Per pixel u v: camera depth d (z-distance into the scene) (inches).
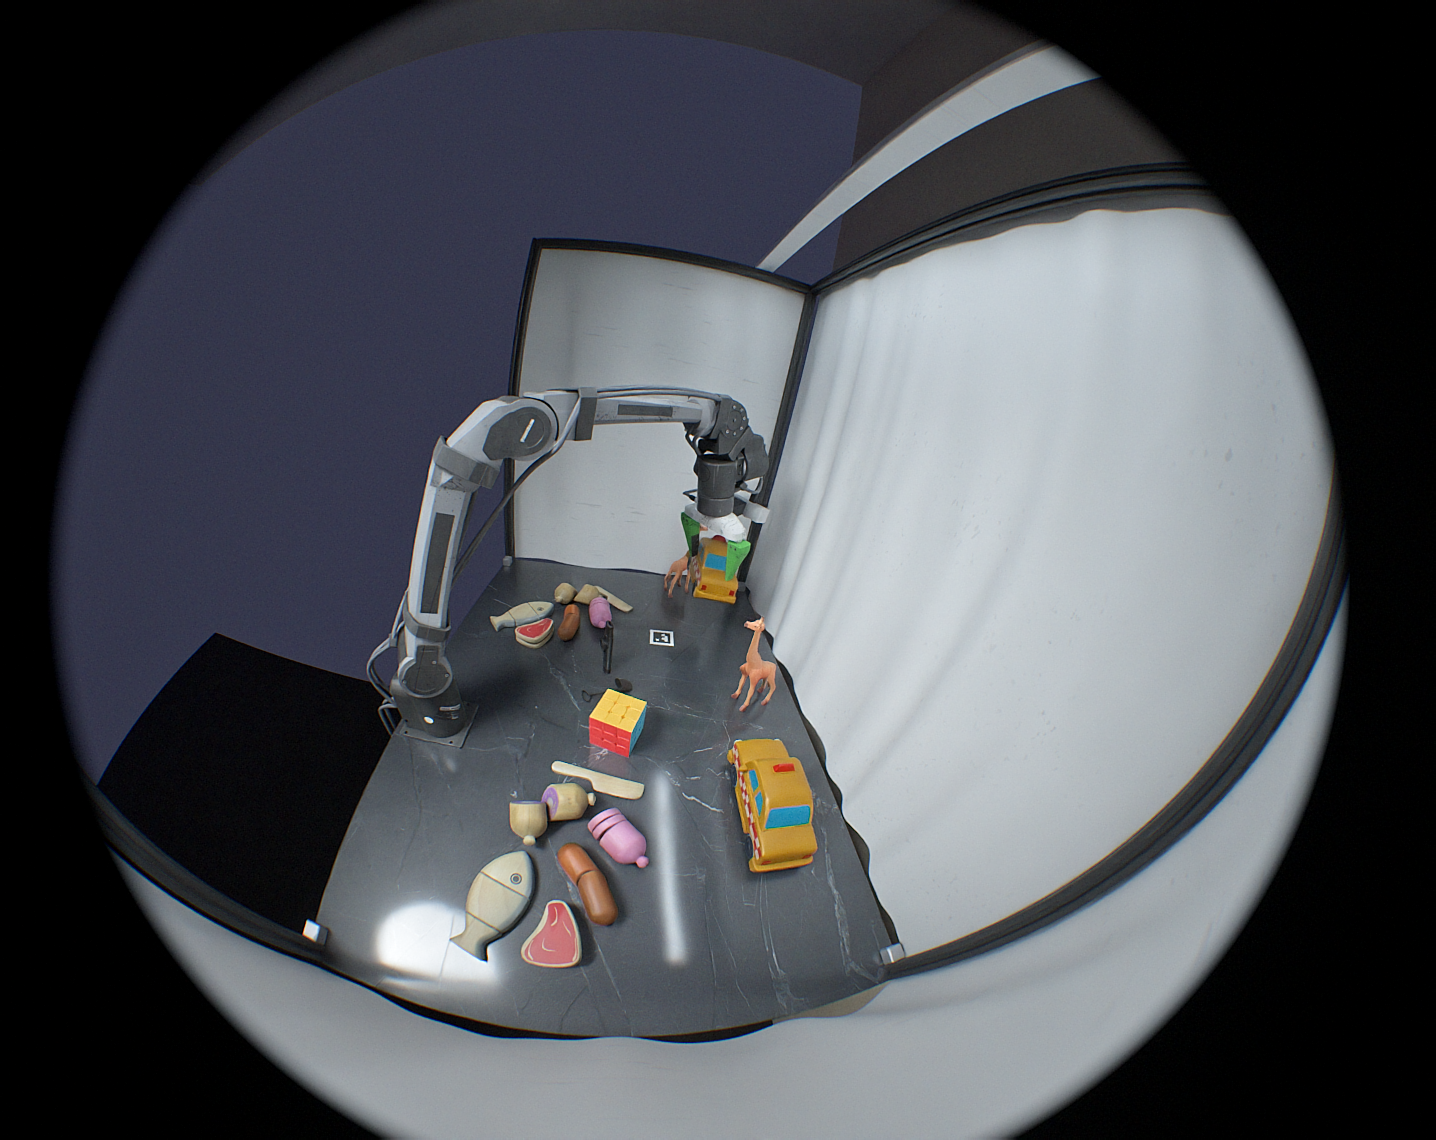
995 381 9.69
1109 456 5.80
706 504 20.58
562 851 11.10
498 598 26.69
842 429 21.30
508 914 8.48
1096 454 6.19
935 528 13.44
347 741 37.19
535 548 33.32
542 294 22.28
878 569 16.92
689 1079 2.52
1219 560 2.61
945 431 12.80
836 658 19.61
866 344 17.98
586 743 17.24
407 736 14.09
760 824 12.74
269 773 25.23
